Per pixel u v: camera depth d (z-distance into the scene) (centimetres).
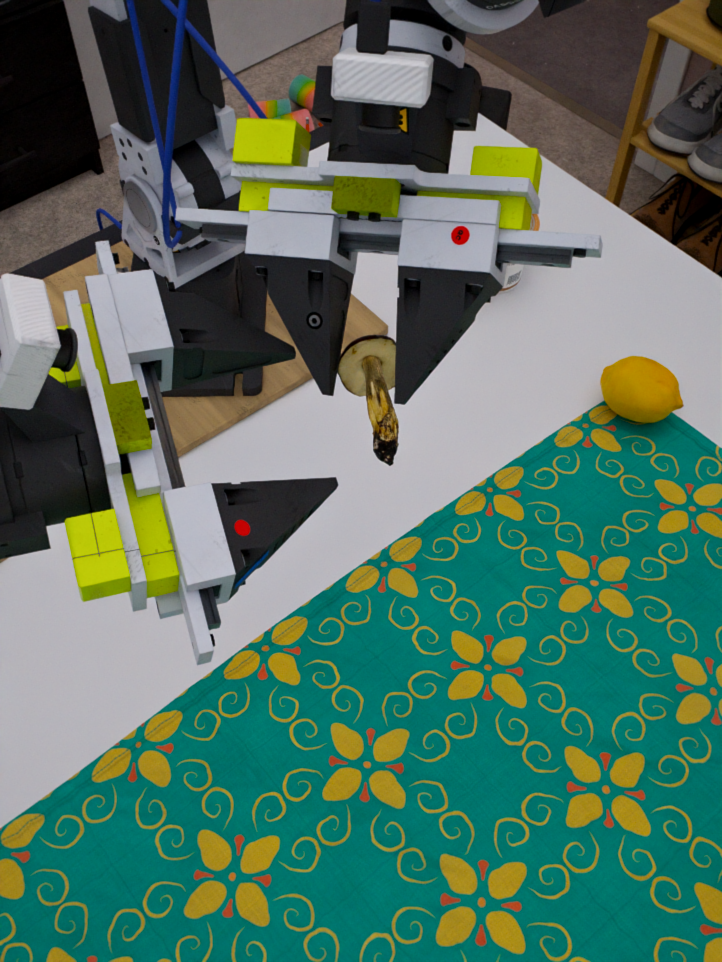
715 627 71.3
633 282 92.8
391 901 59.9
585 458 80.2
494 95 193.3
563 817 63.0
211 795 63.6
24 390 35.1
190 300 44.5
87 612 71.4
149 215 73.3
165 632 70.5
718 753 65.6
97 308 42.4
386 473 79.2
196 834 62.1
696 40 165.4
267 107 229.6
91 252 94.7
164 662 69.2
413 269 42.6
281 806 63.2
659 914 59.7
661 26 168.0
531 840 62.1
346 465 79.6
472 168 43.9
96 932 58.7
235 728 66.3
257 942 58.5
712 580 73.6
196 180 72.1
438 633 70.7
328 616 71.4
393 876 60.8
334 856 61.4
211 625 39.6
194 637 38.8
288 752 65.3
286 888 60.3
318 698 67.6
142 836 62.0
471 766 64.9
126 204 76.5
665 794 64.0
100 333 41.9
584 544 75.3
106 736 65.9
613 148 232.6
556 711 67.3
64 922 59.0
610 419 82.7
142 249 79.4
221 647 69.9
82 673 68.6
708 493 78.3
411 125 40.5
